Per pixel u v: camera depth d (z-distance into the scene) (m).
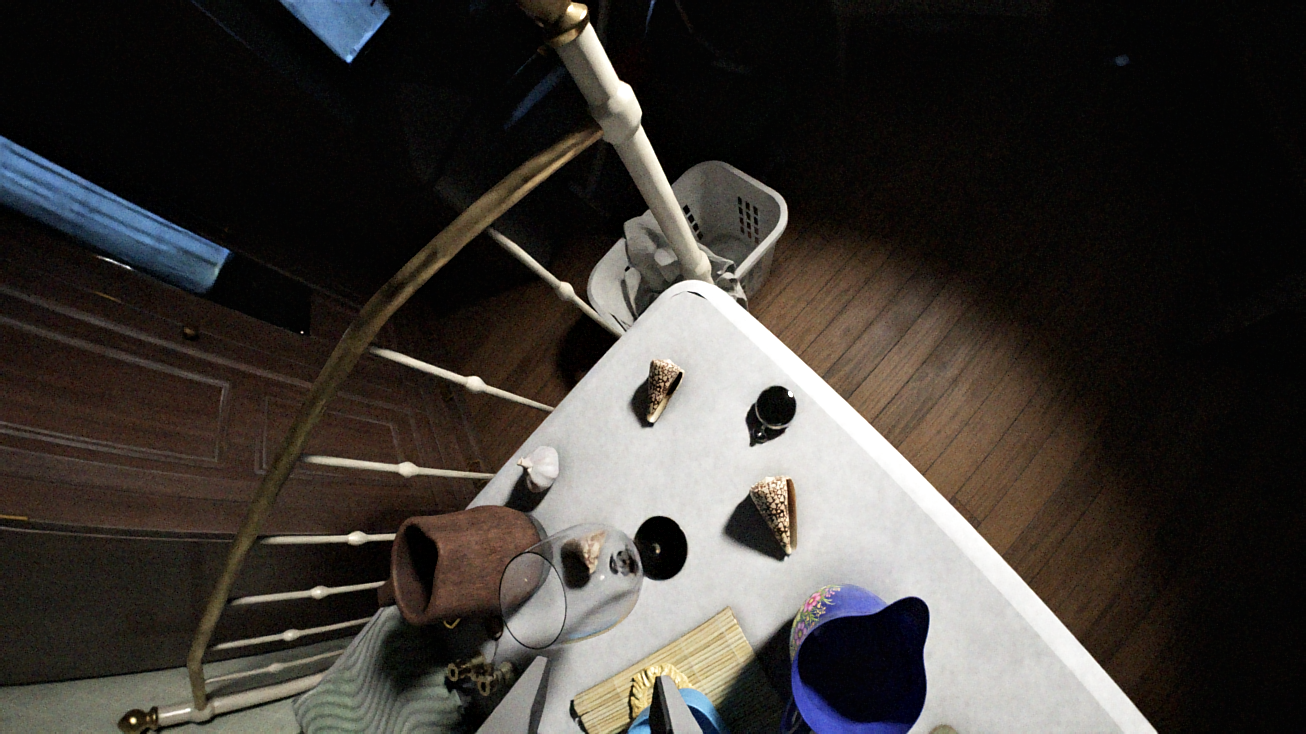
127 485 0.313
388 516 0.708
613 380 0.489
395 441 0.879
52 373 0.265
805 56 1.340
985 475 0.732
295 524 0.519
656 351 0.475
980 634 0.252
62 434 0.253
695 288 0.483
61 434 0.251
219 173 0.836
